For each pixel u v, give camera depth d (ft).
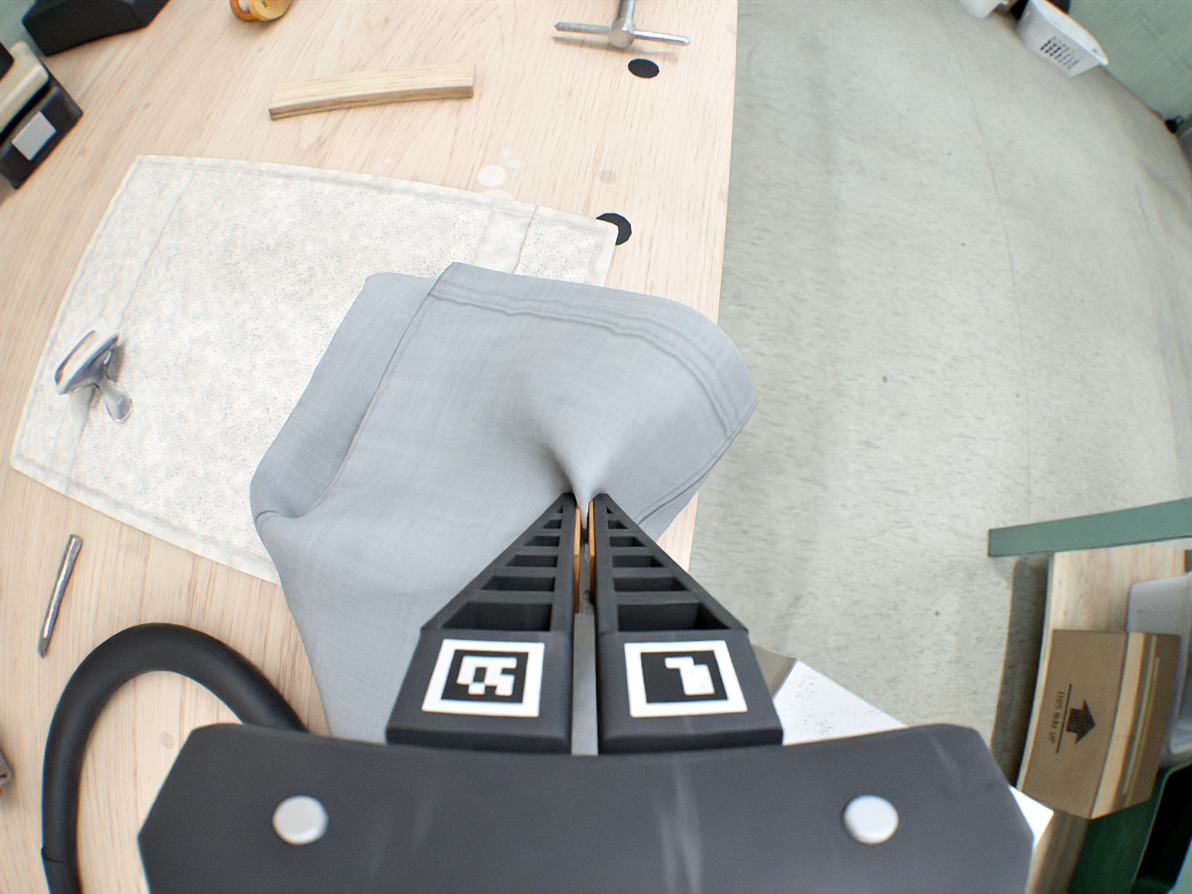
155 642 0.569
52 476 0.628
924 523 4.025
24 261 0.680
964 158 4.946
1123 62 6.241
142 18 0.780
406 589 0.532
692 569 3.727
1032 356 4.534
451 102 0.844
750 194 4.367
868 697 3.714
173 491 0.663
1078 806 2.472
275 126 0.797
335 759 0.175
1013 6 6.008
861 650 3.773
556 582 0.339
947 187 4.786
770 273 4.236
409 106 0.833
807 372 4.114
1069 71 5.986
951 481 4.129
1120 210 5.460
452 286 0.667
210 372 0.702
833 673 3.715
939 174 4.808
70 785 0.510
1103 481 4.429
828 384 4.121
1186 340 5.236
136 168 0.740
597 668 0.287
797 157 4.535
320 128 0.806
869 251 4.434
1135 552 3.588
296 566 0.542
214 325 0.714
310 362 0.725
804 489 3.937
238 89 0.804
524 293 0.651
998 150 5.110
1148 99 6.665
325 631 0.601
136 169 0.740
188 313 0.711
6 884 0.428
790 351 4.127
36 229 0.695
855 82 4.915
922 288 4.449
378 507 0.541
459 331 0.641
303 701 0.648
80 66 0.773
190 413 0.687
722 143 0.895
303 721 0.642
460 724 0.220
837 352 4.186
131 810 0.558
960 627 3.912
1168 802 2.880
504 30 0.894
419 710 0.225
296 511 0.636
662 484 0.597
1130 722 2.480
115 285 0.699
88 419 0.656
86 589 0.616
